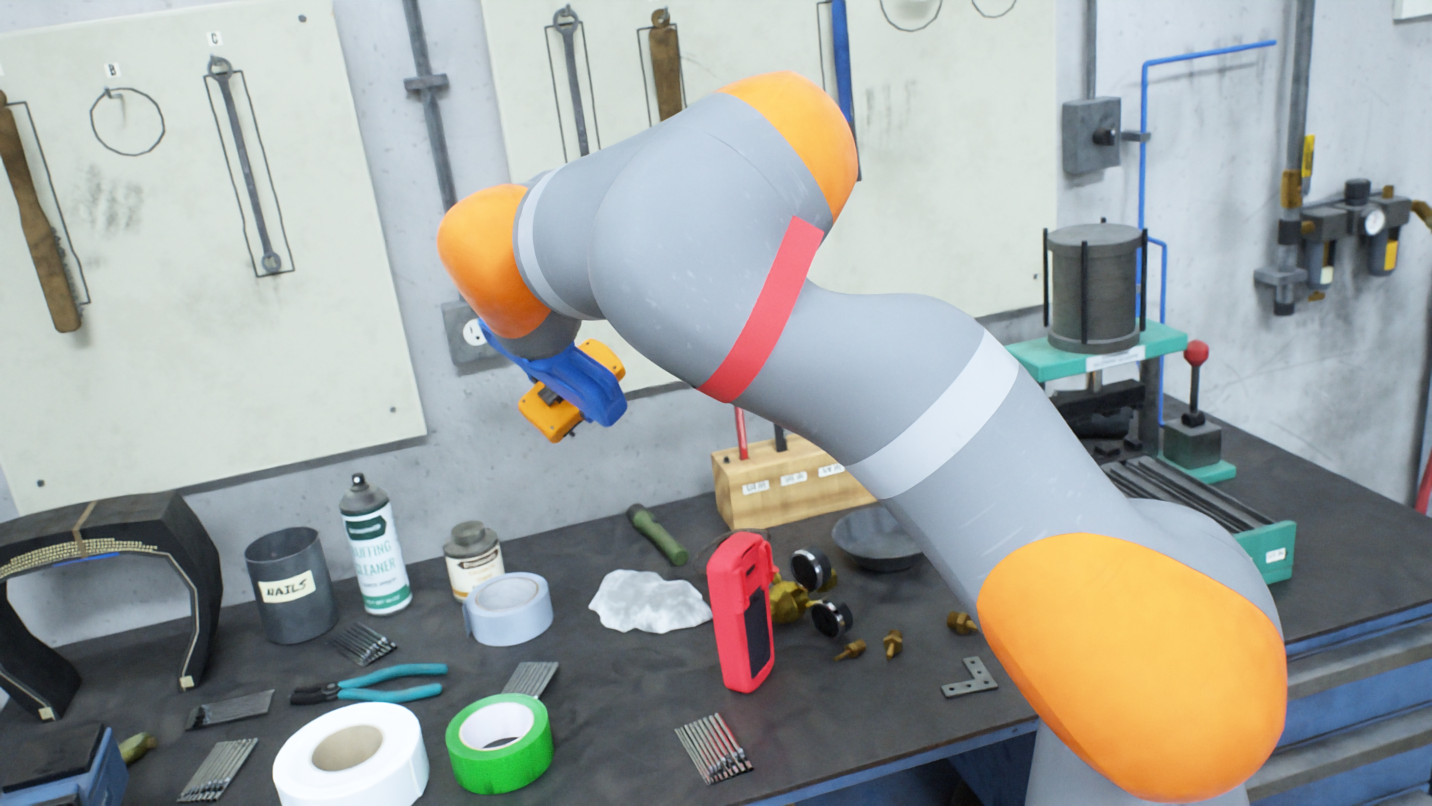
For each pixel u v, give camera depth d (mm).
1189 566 693
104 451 1514
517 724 1247
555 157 1547
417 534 1714
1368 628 1318
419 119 1522
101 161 1400
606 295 706
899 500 737
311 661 1462
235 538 1641
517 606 1435
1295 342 2042
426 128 1528
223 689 1427
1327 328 2051
